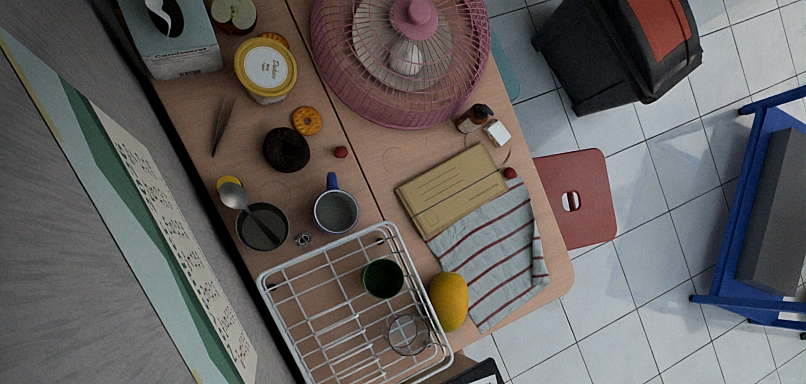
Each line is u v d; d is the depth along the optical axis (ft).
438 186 3.748
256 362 2.056
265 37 3.304
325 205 3.505
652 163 7.320
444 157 3.805
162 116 3.657
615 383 7.328
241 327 2.138
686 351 7.750
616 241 7.185
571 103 6.803
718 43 7.611
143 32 2.753
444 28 3.688
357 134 3.572
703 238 7.732
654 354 7.540
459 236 3.881
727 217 7.875
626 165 7.167
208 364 1.198
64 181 0.843
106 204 1.015
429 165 3.768
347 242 3.595
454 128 3.818
